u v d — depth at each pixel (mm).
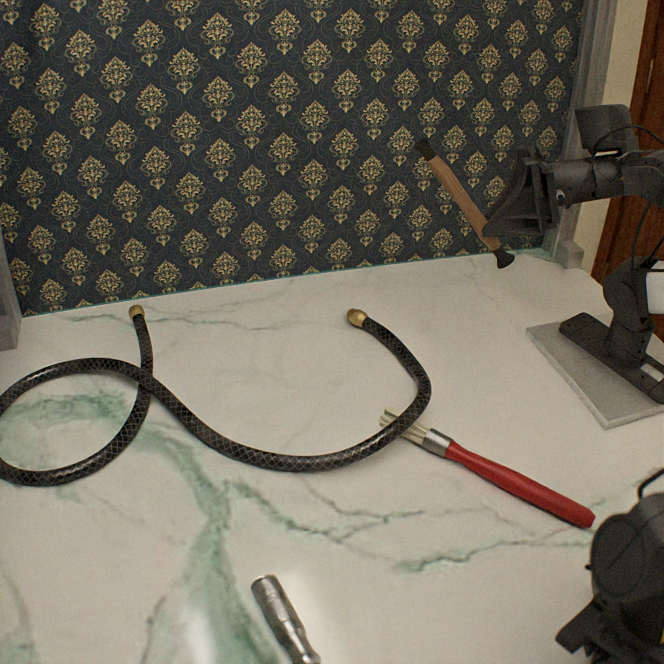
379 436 670
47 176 767
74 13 648
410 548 595
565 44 869
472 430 731
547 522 620
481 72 866
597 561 355
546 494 624
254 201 892
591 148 705
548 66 887
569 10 833
